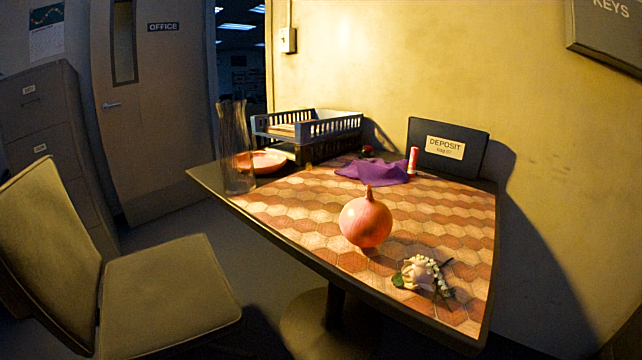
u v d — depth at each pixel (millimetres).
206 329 469
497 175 563
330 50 844
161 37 1268
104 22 908
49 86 606
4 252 160
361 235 293
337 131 731
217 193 511
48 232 326
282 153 689
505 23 379
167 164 1664
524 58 383
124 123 1303
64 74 651
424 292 248
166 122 1552
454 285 250
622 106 176
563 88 323
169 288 570
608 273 267
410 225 385
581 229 360
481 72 499
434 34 552
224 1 3698
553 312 446
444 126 573
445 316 210
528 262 526
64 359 505
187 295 556
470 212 413
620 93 170
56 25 713
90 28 852
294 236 367
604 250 287
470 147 541
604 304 265
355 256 320
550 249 457
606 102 220
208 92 1777
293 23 912
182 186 1820
